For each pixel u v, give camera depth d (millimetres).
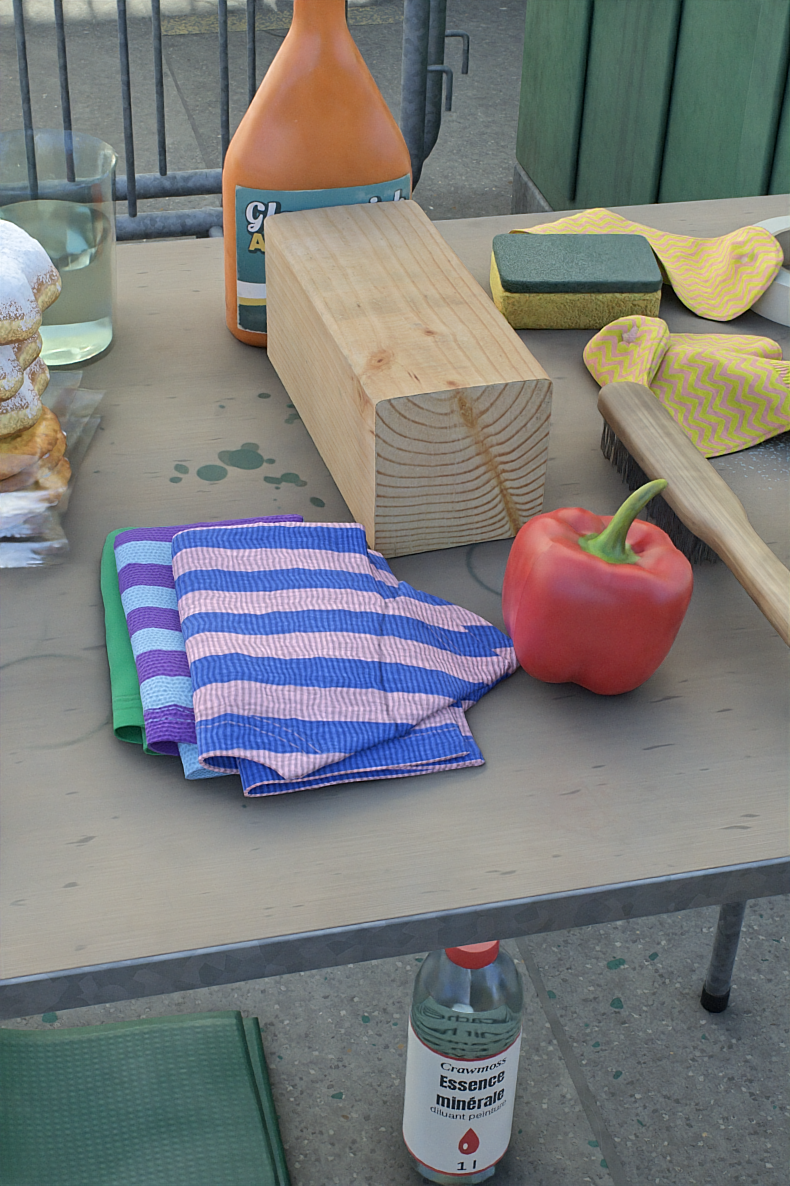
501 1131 1480
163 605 828
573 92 2587
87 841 738
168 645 800
